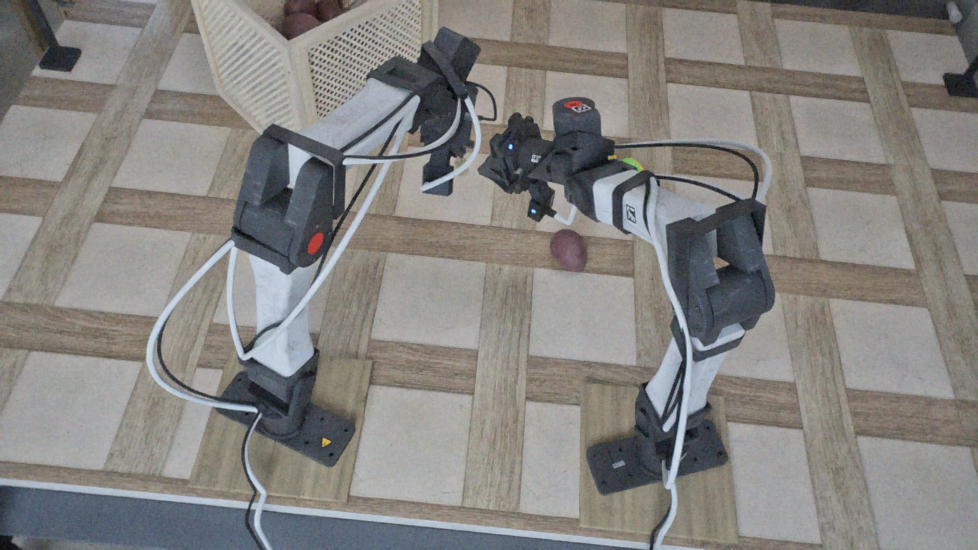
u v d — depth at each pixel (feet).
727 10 5.857
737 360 4.141
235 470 3.616
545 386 3.986
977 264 4.608
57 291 4.137
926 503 3.754
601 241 4.541
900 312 4.379
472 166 4.816
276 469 3.630
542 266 4.415
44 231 4.350
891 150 5.109
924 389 4.108
